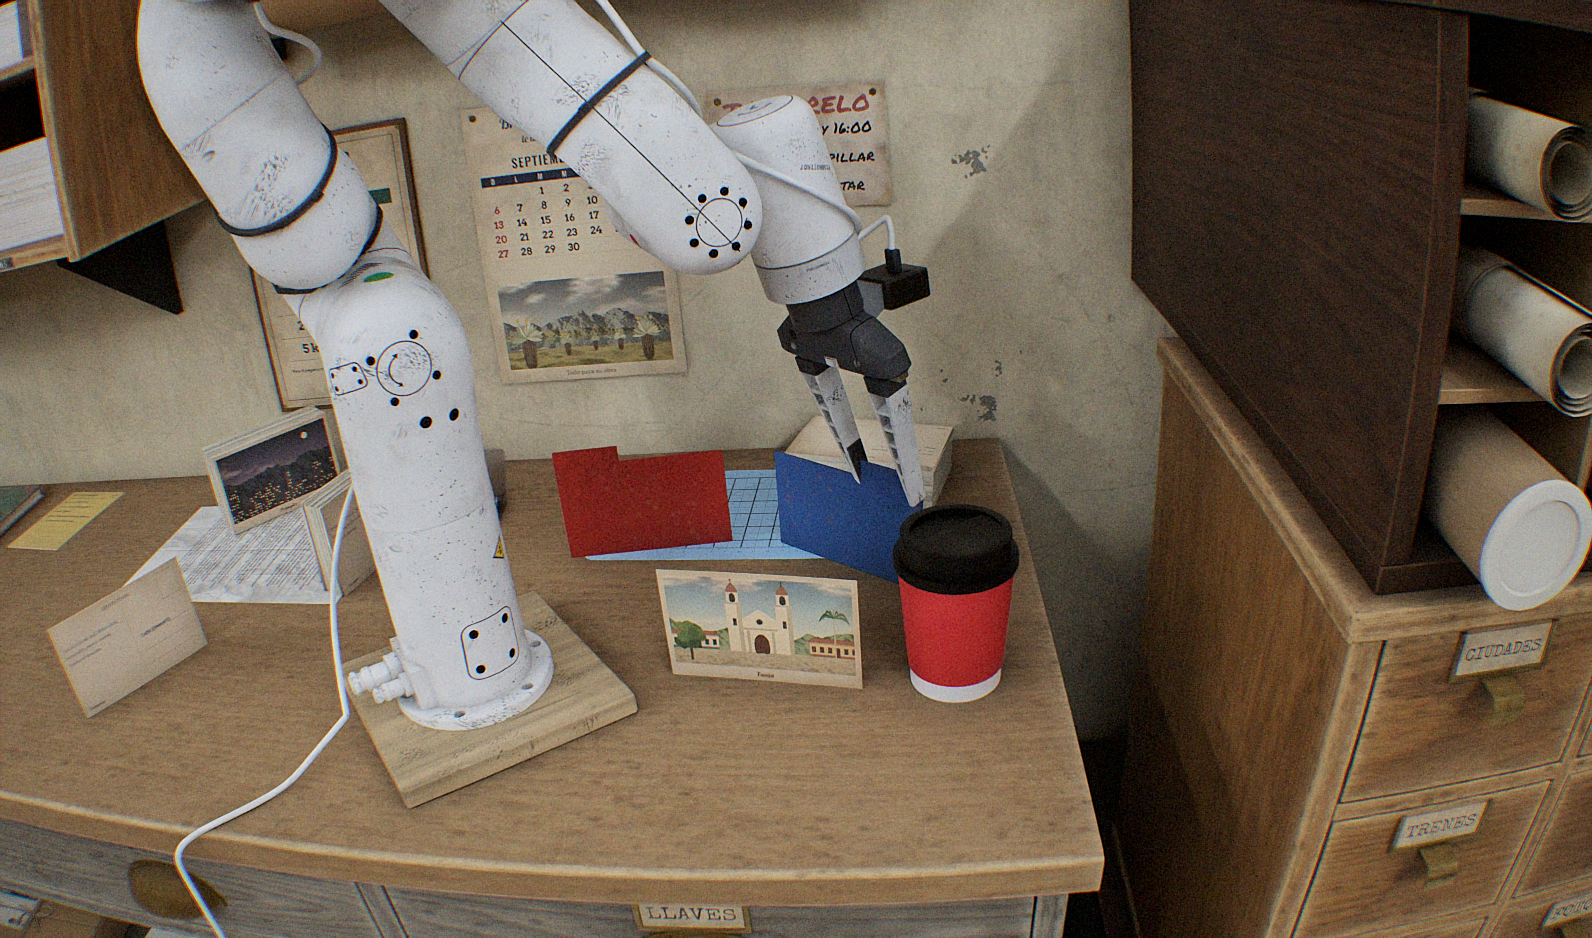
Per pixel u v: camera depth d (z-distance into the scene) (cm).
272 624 89.1
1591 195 38.3
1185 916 83.3
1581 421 47.7
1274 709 64.4
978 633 71.5
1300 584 60.1
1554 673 52.7
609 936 66.6
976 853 61.0
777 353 111.9
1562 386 44.0
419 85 100.7
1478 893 61.5
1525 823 58.4
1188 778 84.9
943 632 71.5
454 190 105.5
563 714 73.4
